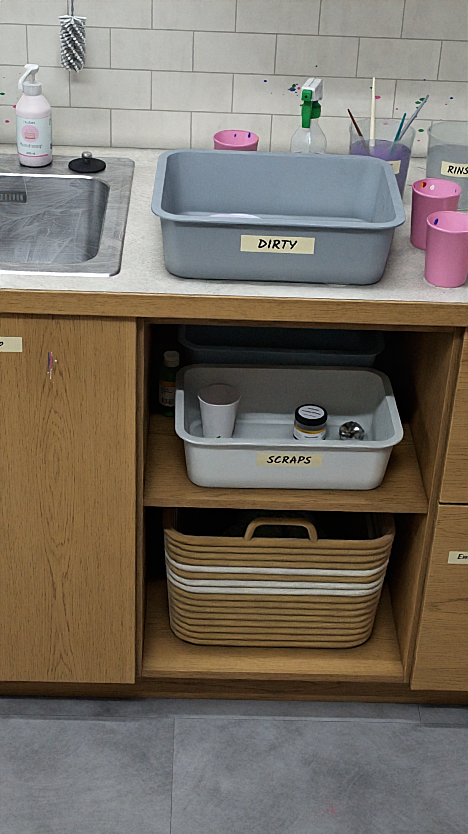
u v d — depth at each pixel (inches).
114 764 93.53
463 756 95.52
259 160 86.27
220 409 91.05
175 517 99.26
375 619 100.91
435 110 97.02
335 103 96.66
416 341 94.56
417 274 81.67
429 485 87.90
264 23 93.55
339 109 96.90
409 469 91.55
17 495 86.03
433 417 87.15
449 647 93.29
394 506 88.03
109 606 90.99
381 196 84.51
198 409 95.09
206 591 94.09
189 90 96.03
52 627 91.92
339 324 80.64
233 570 92.98
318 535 100.60
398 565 99.72
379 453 87.05
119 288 78.38
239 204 87.54
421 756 95.36
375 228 76.90
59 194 93.51
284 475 87.97
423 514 89.81
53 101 96.35
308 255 78.61
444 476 85.61
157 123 97.30
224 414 91.39
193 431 94.30
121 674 94.28
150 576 104.24
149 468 90.37
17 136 93.22
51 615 91.36
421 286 80.25
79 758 93.88
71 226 94.65
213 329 104.33
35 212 94.12
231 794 91.62
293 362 95.61
